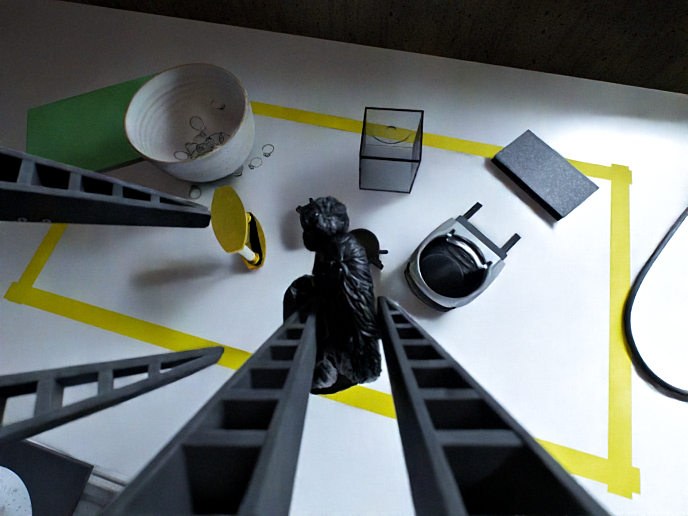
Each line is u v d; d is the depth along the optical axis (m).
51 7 0.596
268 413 0.073
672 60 0.709
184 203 0.142
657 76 0.750
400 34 0.805
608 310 0.364
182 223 0.147
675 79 0.746
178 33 0.554
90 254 0.421
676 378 0.337
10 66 0.549
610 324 0.358
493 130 0.453
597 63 0.755
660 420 0.325
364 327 0.122
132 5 0.914
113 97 0.498
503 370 0.349
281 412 0.066
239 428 0.074
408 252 0.399
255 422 0.073
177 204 0.141
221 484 0.061
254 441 0.059
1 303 0.405
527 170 0.415
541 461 0.053
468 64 0.496
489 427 0.068
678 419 0.325
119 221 0.134
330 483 0.322
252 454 0.059
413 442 0.067
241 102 0.417
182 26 0.559
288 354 0.100
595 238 0.393
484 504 0.061
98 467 0.334
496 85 0.479
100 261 0.417
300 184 0.440
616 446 0.320
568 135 0.444
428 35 0.790
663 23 0.648
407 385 0.076
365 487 0.320
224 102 0.438
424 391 0.073
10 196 0.108
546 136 0.445
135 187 0.132
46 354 0.381
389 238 0.407
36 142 0.476
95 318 0.392
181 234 0.424
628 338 0.348
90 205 0.121
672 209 0.400
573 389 0.339
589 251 0.388
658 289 0.368
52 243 0.430
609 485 0.309
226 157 0.368
